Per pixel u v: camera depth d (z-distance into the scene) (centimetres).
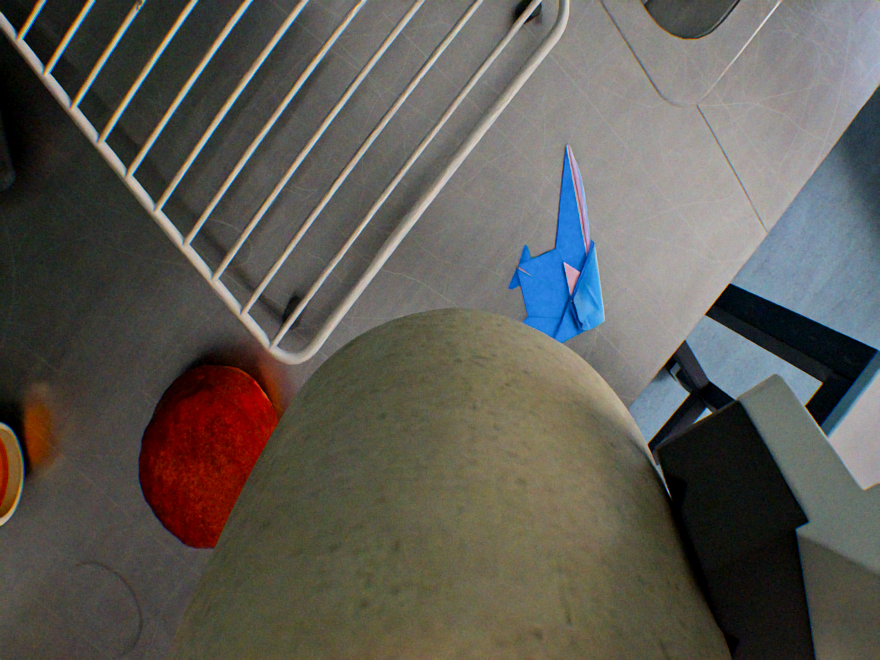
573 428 5.4
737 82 39.8
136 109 36.0
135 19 35.0
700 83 39.5
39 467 39.6
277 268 35.9
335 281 39.5
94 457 39.9
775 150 41.0
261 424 36.4
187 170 37.1
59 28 34.5
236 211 38.0
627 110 39.4
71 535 40.8
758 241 42.2
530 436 5.0
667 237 41.4
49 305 37.6
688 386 126.3
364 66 34.3
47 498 40.1
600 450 5.3
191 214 37.7
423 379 5.6
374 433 5.1
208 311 39.0
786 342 61.4
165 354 39.2
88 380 38.9
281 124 37.3
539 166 39.5
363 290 39.8
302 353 37.0
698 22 42.1
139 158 33.7
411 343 6.4
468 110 38.4
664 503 5.5
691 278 42.1
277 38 33.4
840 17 39.7
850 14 39.7
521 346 6.4
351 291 36.6
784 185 41.6
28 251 36.8
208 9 35.4
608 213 40.6
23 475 38.8
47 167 36.0
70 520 40.6
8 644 42.0
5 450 38.6
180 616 42.9
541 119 39.0
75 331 38.2
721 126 40.3
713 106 40.0
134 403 39.5
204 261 38.3
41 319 37.7
